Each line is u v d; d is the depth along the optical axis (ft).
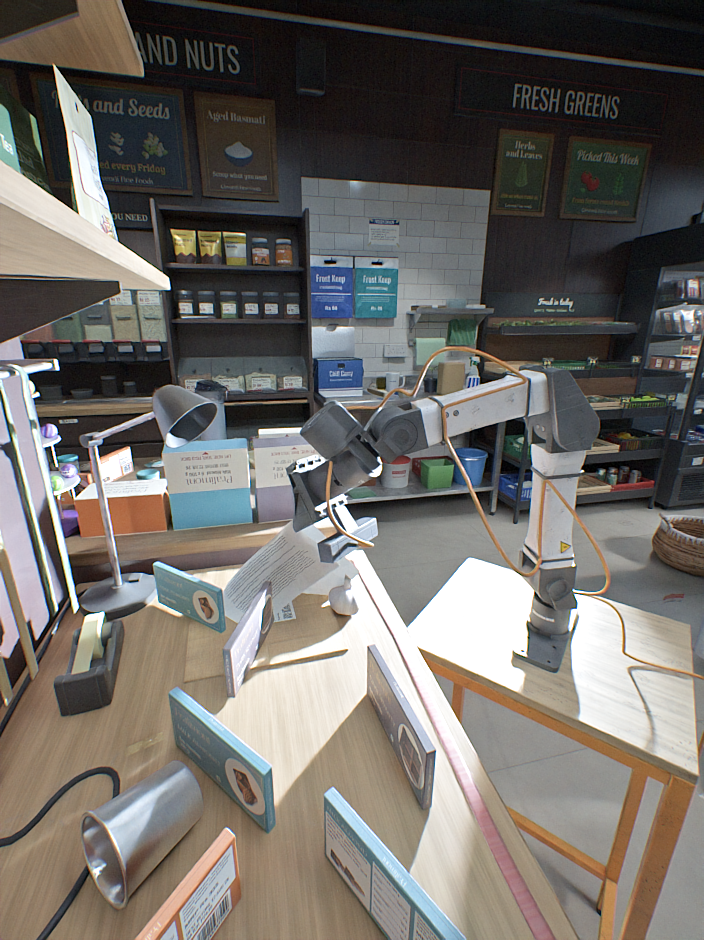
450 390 9.348
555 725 2.040
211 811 1.468
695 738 1.882
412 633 2.511
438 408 1.949
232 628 2.324
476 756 1.652
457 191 9.640
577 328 10.374
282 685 1.974
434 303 10.277
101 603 2.457
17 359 2.062
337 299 9.542
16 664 2.054
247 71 8.098
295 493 2.303
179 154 8.264
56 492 2.873
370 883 1.169
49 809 1.473
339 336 9.805
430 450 11.434
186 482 2.994
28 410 1.767
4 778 1.579
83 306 1.816
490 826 1.420
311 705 1.871
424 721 1.796
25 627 1.609
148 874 1.239
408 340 10.403
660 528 8.321
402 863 1.327
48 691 1.948
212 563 3.035
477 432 11.594
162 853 1.262
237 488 3.108
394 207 9.442
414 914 1.042
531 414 2.012
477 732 4.871
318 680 2.002
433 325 10.434
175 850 1.361
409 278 9.970
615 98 9.753
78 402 8.148
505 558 1.721
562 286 10.890
